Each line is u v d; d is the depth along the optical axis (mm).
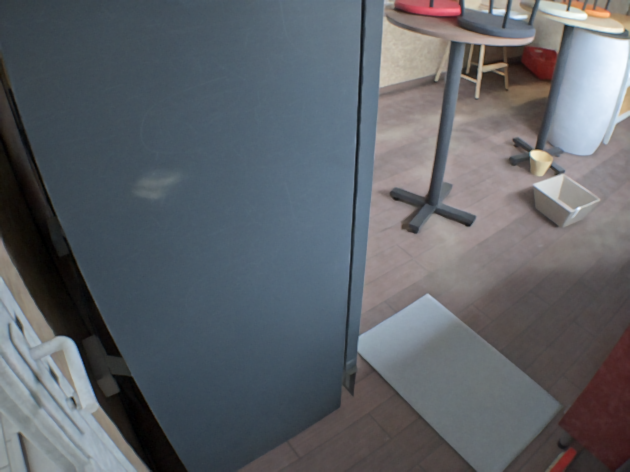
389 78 3784
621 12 5989
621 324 1772
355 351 1319
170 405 933
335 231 958
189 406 975
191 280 786
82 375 460
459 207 2481
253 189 765
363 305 1912
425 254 2169
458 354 1690
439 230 2317
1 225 650
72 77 493
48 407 484
